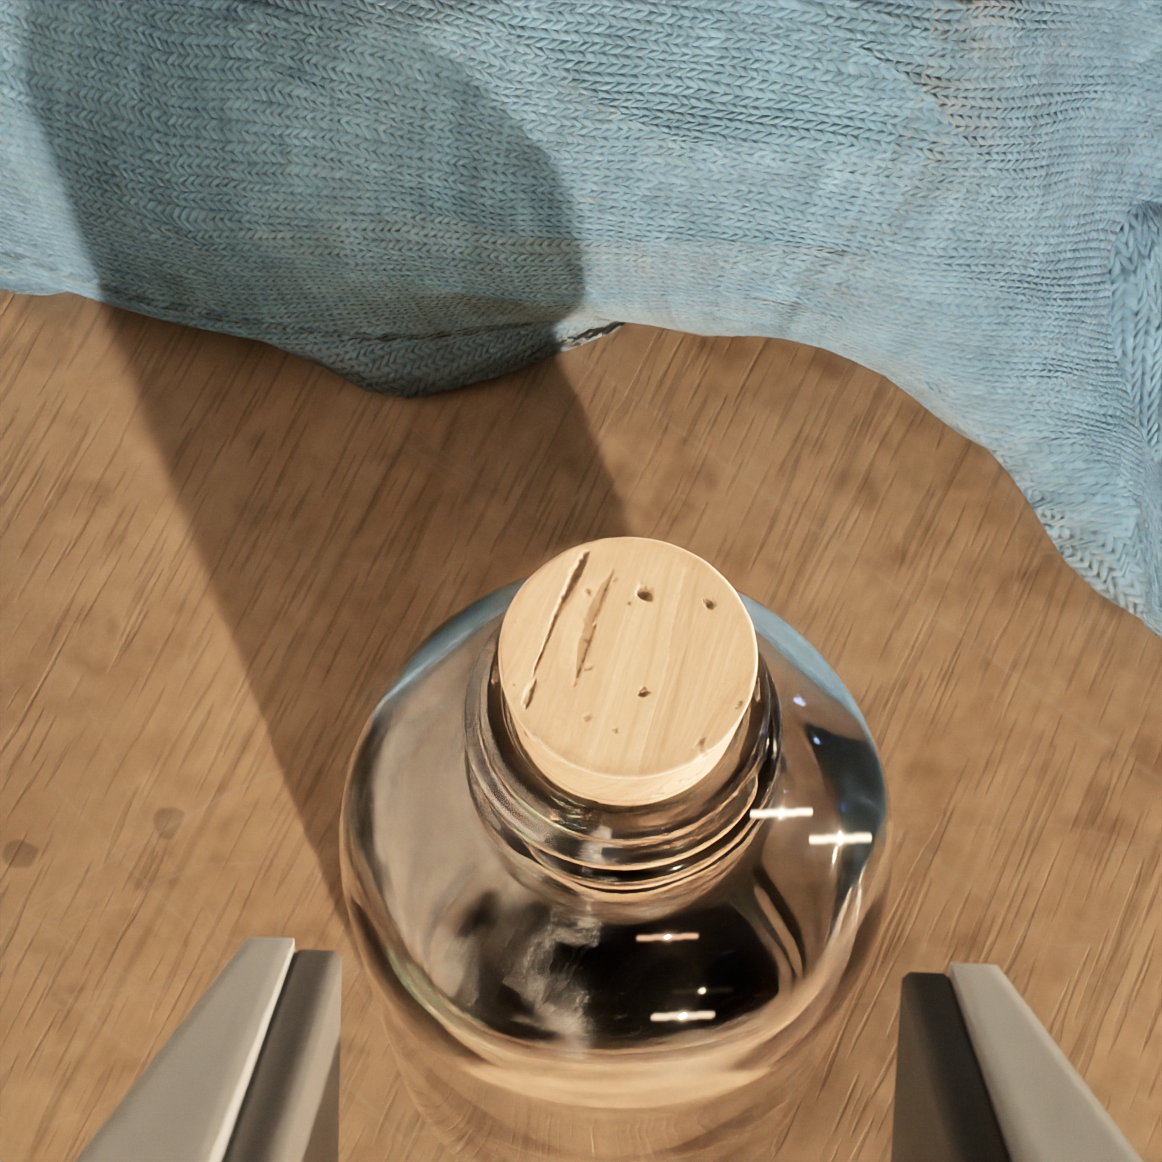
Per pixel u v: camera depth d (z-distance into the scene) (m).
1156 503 0.257
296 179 0.250
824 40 0.222
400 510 0.271
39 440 0.273
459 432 0.274
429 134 0.240
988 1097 0.099
